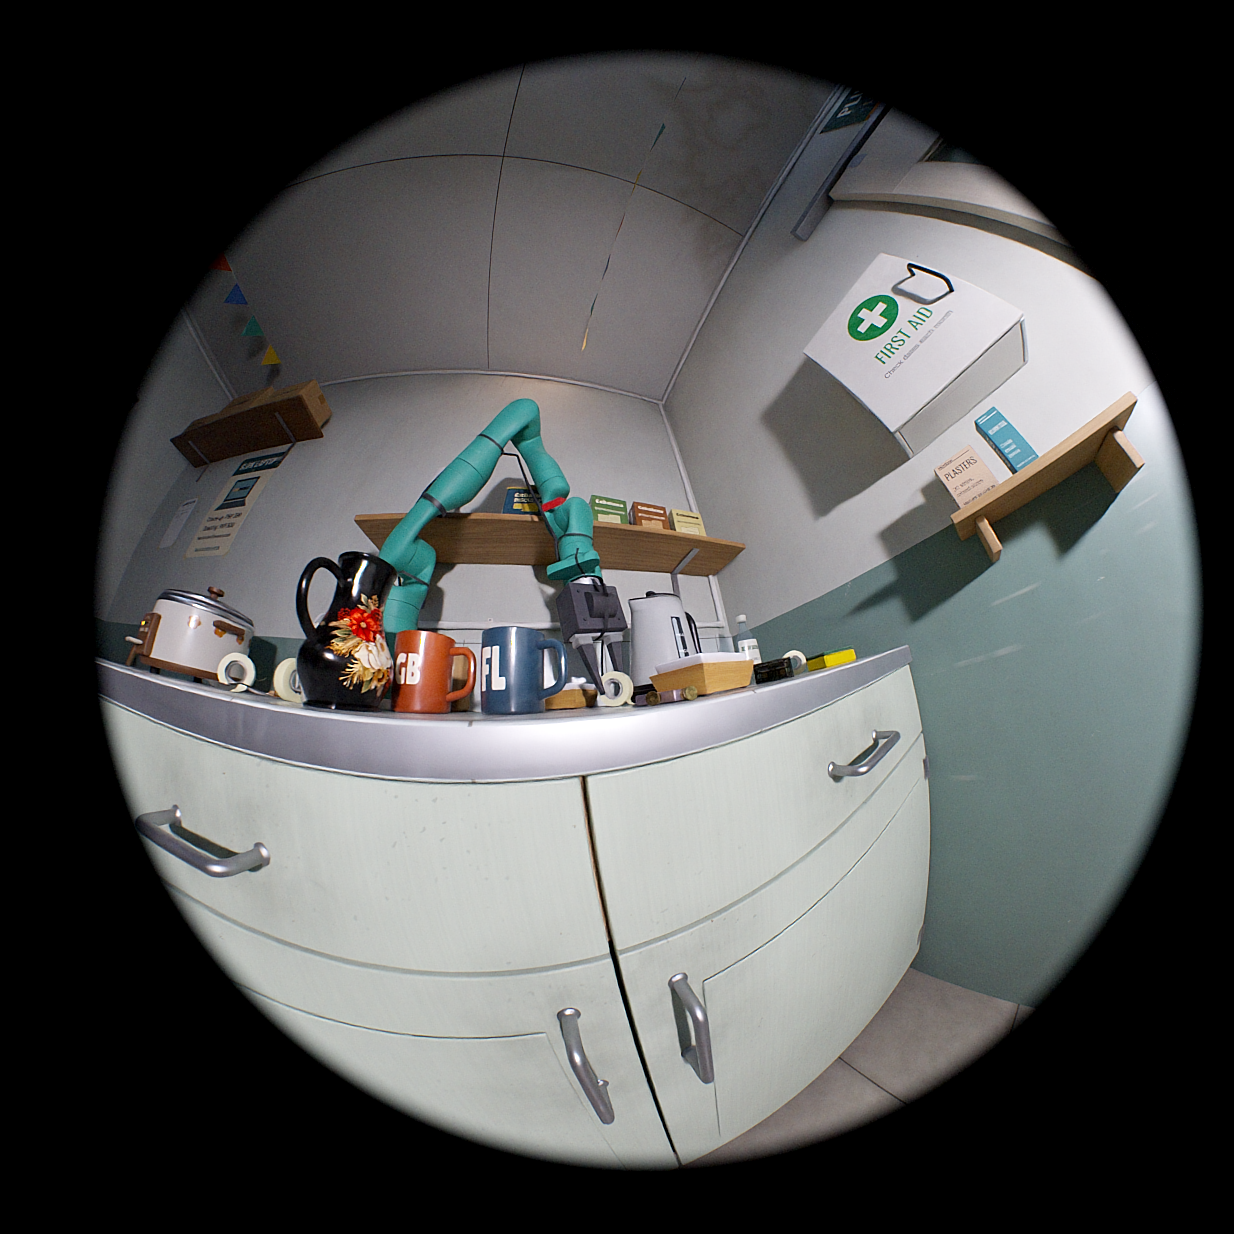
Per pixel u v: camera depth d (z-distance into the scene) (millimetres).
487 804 107
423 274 425
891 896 155
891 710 278
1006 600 193
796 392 561
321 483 509
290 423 386
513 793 115
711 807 150
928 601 328
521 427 467
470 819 100
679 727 155
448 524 500
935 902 157
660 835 132
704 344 971
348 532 527
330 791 67
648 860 123
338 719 80
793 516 643
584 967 76
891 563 399
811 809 174
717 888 125
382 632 181
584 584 420
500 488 801
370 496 592
